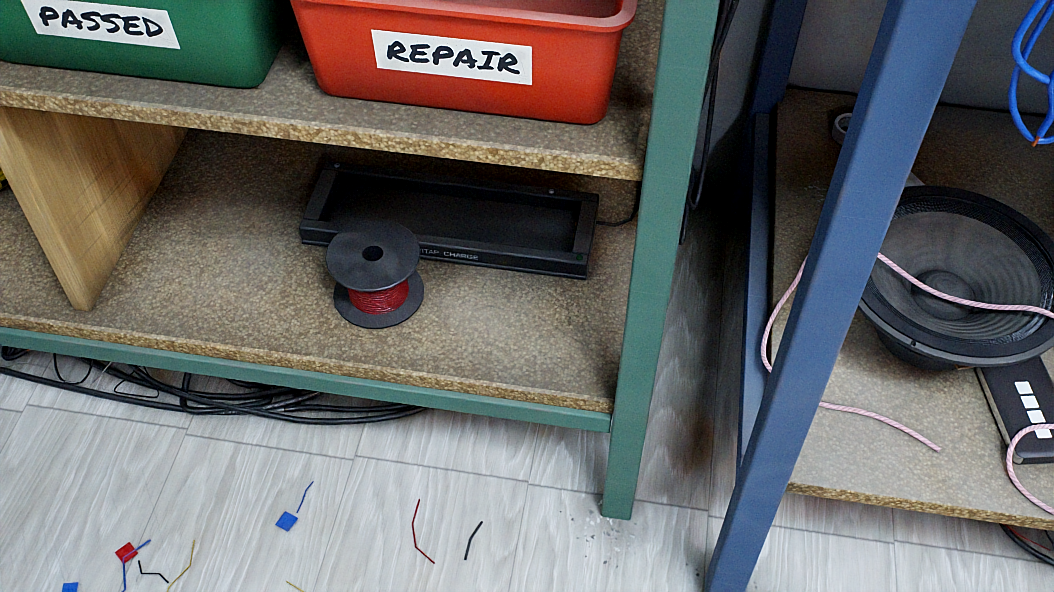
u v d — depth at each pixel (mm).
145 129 1102
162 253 1089
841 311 685
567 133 764
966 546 1103
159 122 790
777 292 1059
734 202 1378
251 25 745
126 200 1082
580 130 766
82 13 751
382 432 1188
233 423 1195
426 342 1019
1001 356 888
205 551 1096
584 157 748
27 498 1134
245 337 1021
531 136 762
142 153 1103
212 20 736
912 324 912
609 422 990
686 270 1340
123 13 744
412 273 998
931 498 915
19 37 782
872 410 972
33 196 916
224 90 792
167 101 784
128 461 1163
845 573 1084
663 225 770
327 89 779
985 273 982
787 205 1135
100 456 1167
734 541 944
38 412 1203
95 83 797
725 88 1291
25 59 801
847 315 687
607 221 1120
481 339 1021
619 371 918
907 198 1006
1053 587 1075
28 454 1168
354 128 766
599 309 1045
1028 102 1234
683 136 702
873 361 1006
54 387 1224
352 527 1114
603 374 996
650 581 1078
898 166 585
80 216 997
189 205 1132
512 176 1161
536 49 713
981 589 1073
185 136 1200
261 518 1121
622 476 1051
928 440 946
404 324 1032
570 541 1105
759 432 816
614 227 1114
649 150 717
